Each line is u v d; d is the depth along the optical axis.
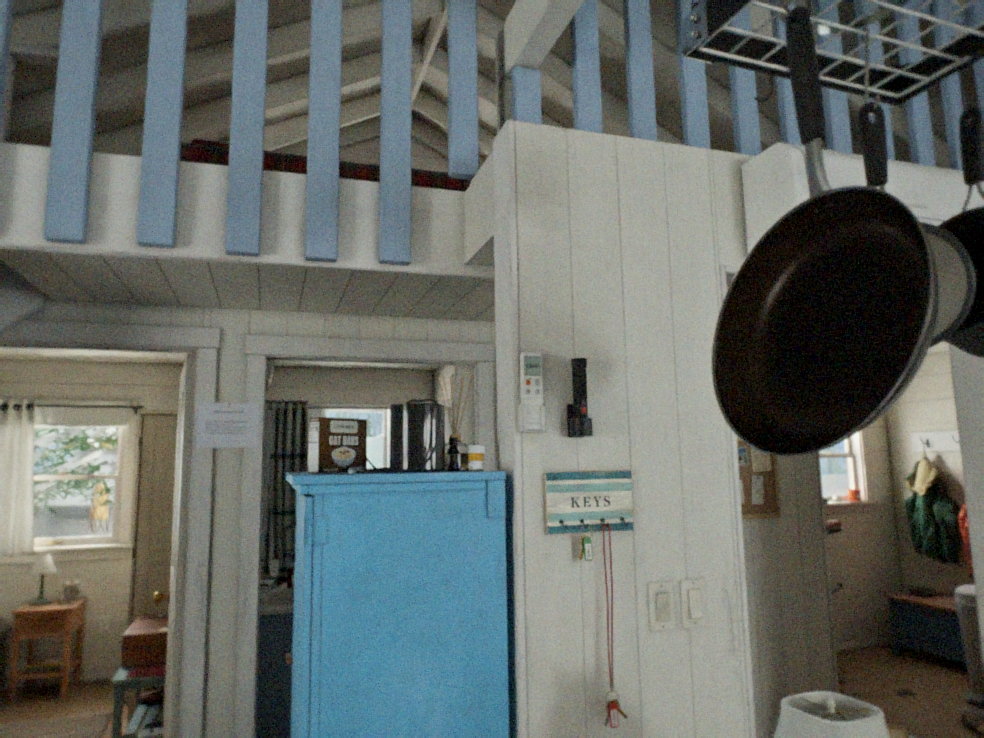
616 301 1.737
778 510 3.197
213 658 2.408
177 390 5.441
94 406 5.126
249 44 1.918
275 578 3.992
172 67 1.844
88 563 5.083
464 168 2.066
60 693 4.715
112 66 3.902
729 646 1.695
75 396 5.214
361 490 1.474
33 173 1.739
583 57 2.255
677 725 1.623
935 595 5.297
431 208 2.057
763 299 0.779
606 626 1.604
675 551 1.687
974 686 4.161
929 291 0.543
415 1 4.598
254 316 2.618
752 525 3.164
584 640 1.583
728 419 0.734
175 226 1.808
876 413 0.562
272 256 1.893
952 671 4.889
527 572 1.564
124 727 4.088
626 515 1.644
